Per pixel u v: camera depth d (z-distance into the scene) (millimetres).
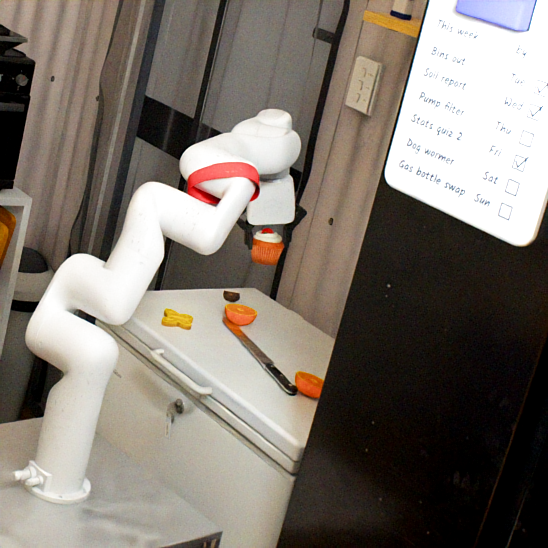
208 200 2270
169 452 2508
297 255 2974
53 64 3833
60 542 2030
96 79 3769
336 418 1936
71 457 2145
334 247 2875
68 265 2178
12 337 3736
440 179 1767
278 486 2228
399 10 2582
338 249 2871
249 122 2484
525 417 1684
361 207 2826
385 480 1842
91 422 2142
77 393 2110
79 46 3835
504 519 1705
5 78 3318
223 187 2212
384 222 1868
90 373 2094
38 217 3966
